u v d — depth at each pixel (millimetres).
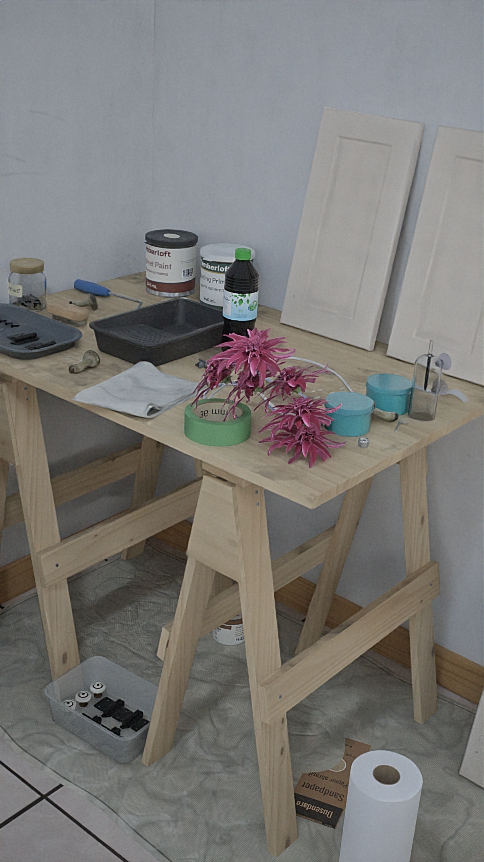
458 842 1846
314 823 1868
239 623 2312
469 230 1845
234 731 2080
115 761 1985
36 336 1965
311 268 2067
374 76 1941
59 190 2205
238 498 1597
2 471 2101
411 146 1901
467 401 1798
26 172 2124
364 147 1966
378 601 1924
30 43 2035
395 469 2176
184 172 2329
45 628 2076
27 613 2412
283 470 1516
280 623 2428
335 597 2379
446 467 2089
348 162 1989
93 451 2540
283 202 2168
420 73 1878
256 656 1680
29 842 1796
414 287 1925
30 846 1788
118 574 2584
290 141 2112
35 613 2413
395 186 1929
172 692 1891
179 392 1748
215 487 1607
